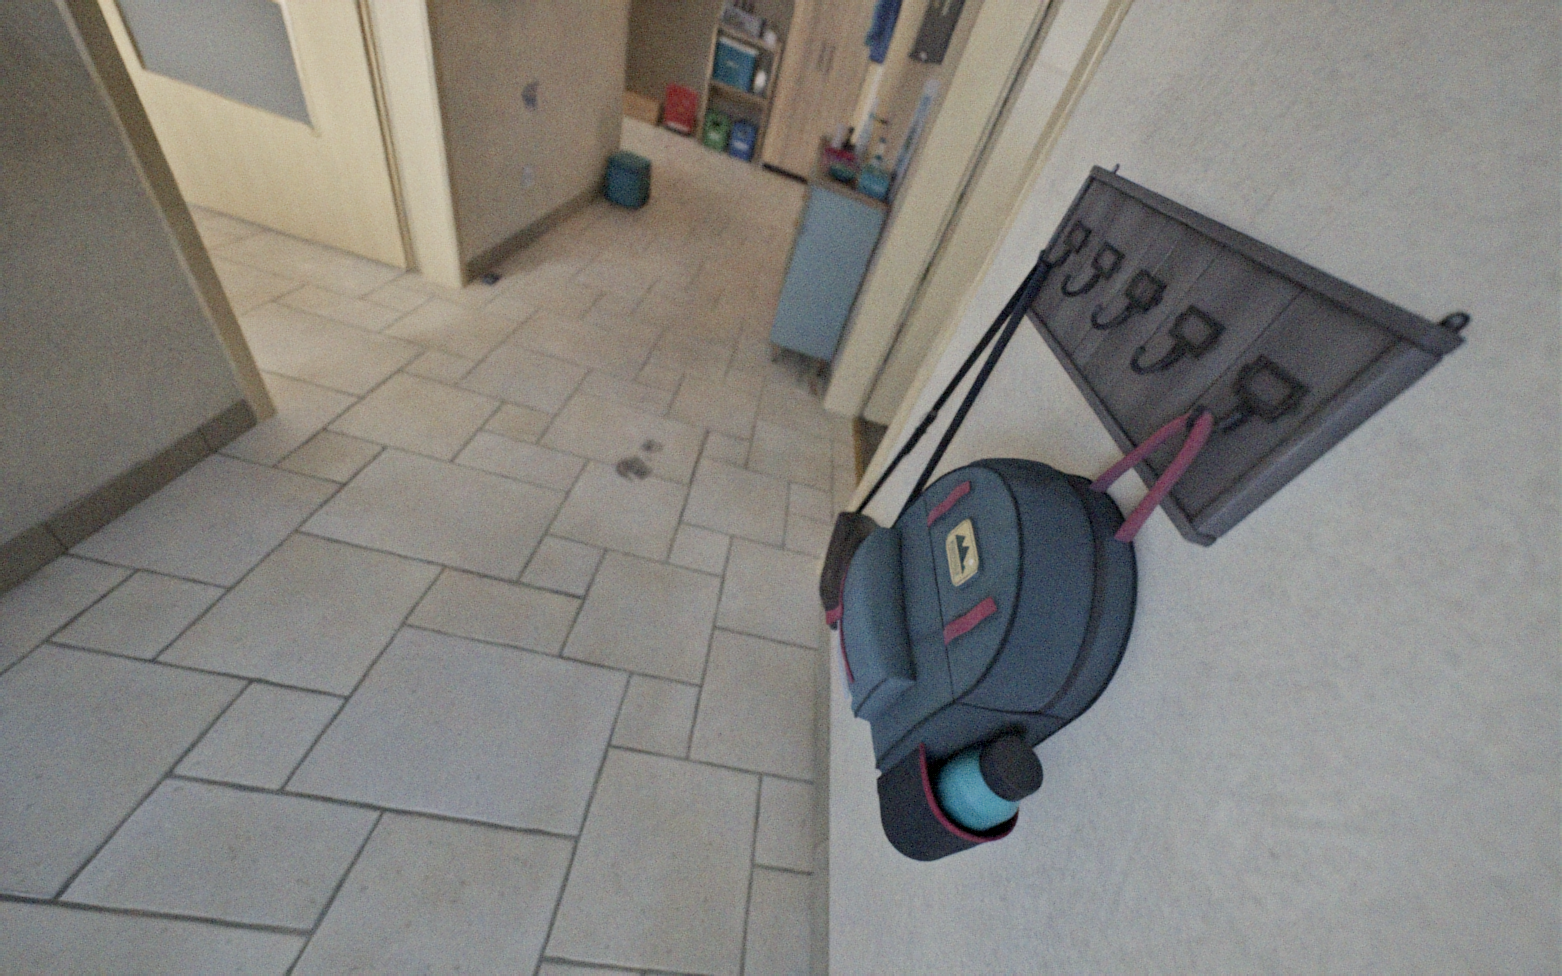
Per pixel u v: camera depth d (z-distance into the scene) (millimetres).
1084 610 437
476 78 1927
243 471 1291
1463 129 329
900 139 2291
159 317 1112
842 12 4711
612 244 2961
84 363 1007
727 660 1330
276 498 1267
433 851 899
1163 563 458
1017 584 453
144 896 767
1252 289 423
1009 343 837
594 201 3358
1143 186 616
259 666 1012
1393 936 269
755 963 925
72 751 851
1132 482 516
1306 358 369
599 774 1061
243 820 855
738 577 1532
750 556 1605
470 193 2073
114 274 1017
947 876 640
